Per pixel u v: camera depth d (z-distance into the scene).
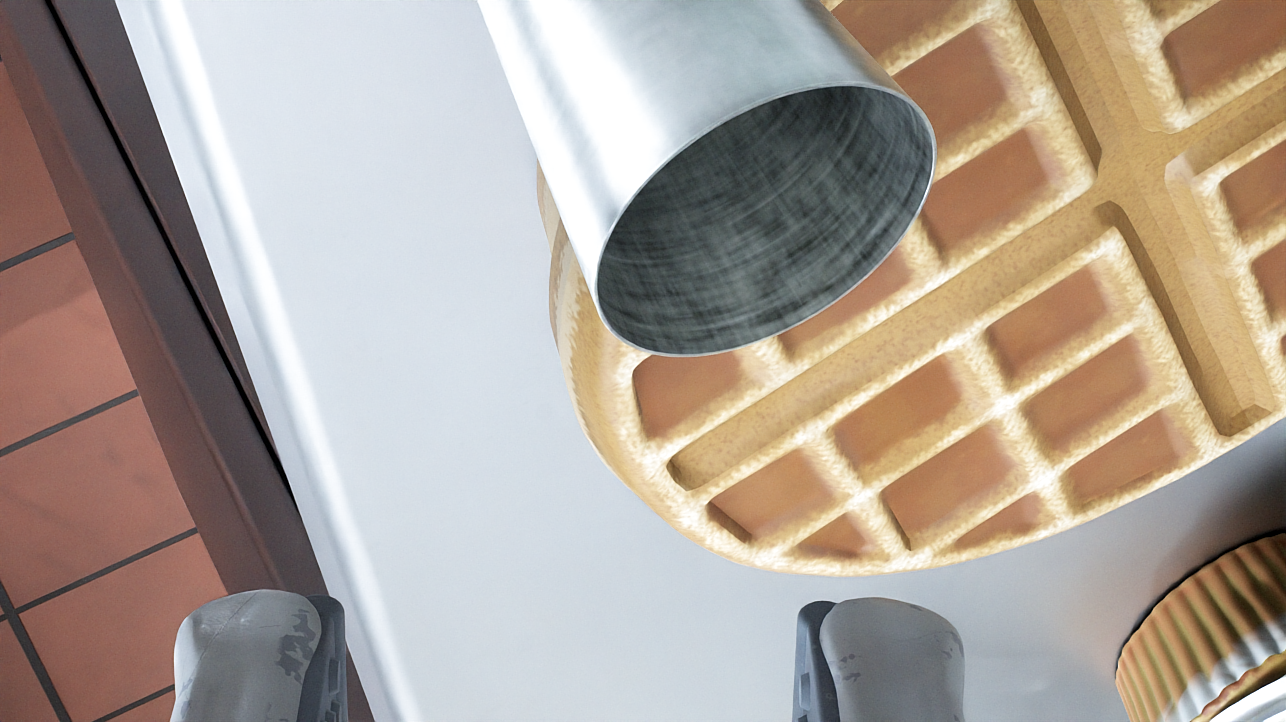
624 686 0.638
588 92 0.390
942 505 0.564
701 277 0.415
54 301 1.922
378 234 0.511
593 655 0.626
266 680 0.278
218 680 0.279
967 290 0.522
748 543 0.544
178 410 1.379
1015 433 0.553
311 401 0.534
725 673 0.651
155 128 1.335
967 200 0.502
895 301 0.510
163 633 2.201
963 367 0.532
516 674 0.619
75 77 1.369
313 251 0.508
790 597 0.641
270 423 0.586
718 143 0.424
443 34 0.485
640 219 0.418
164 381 1.389
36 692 2.189
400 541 0.572
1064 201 0.510
